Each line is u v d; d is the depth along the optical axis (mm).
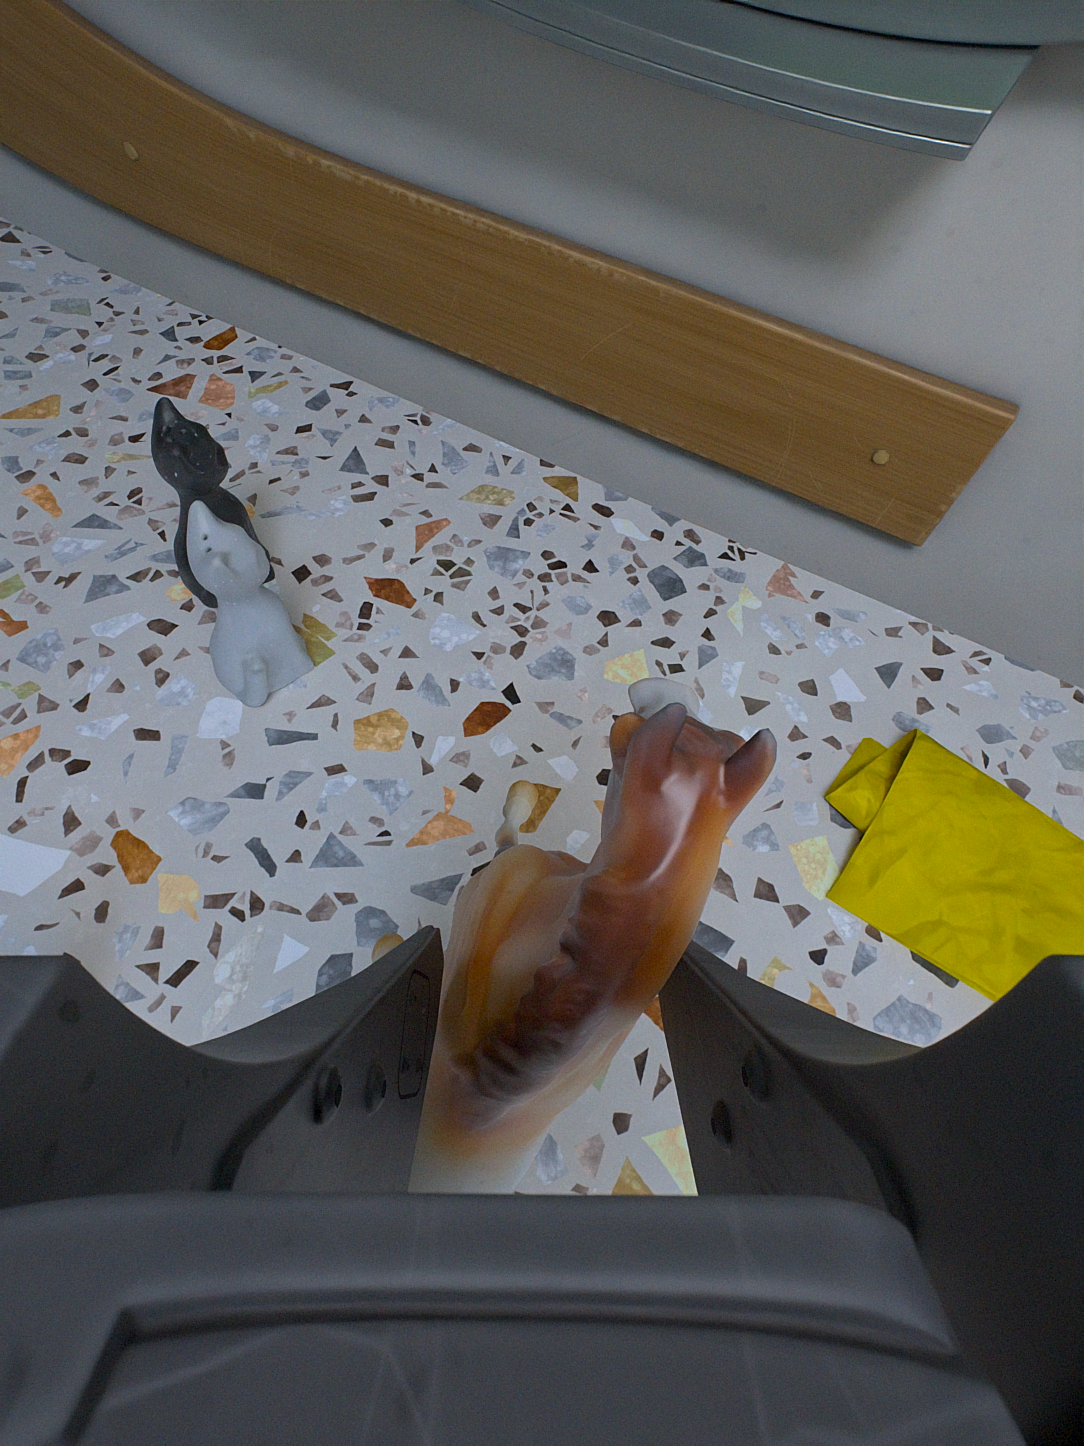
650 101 465
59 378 530
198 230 711
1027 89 398
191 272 782
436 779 390
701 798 99
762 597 467
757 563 481
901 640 456
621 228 529
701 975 111
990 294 451
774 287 507
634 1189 303
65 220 825
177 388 533
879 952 358
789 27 398
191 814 372
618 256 545
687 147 472
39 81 693
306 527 473
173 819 370
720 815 101
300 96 580
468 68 505
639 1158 309
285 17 550
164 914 347
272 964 338
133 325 566
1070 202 414
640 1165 307
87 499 474
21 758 382
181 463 349
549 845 375
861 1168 59
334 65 551
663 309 541
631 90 466
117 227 790
